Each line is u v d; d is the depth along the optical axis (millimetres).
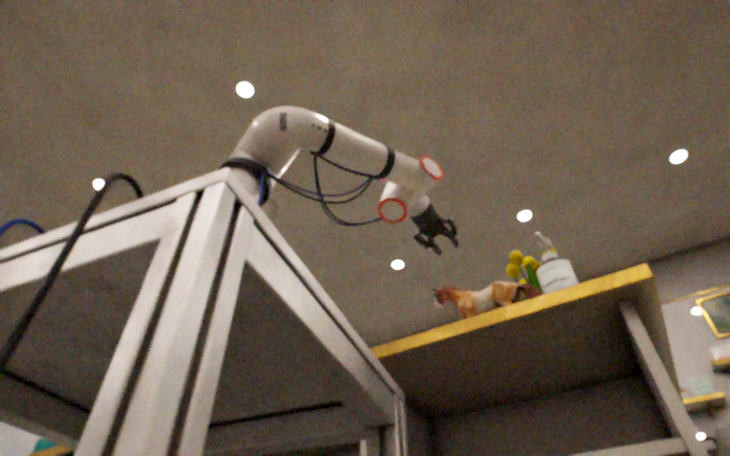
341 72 2244
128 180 322
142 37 2121
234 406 587
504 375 902
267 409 594
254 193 910
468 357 849
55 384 542
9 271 354
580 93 2322
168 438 204
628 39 2118
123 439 195
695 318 2912
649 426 838
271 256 347
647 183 2761
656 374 627
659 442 585
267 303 349
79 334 457
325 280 3490
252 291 338
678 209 2920
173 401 212
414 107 2386
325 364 422
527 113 2409
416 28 2085
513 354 840
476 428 1008
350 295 3634
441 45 2143
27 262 351
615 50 2157
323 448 1225
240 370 513
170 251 276
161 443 199
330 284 3528
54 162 2663
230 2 2005
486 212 2948
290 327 375
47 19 2062
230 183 314
